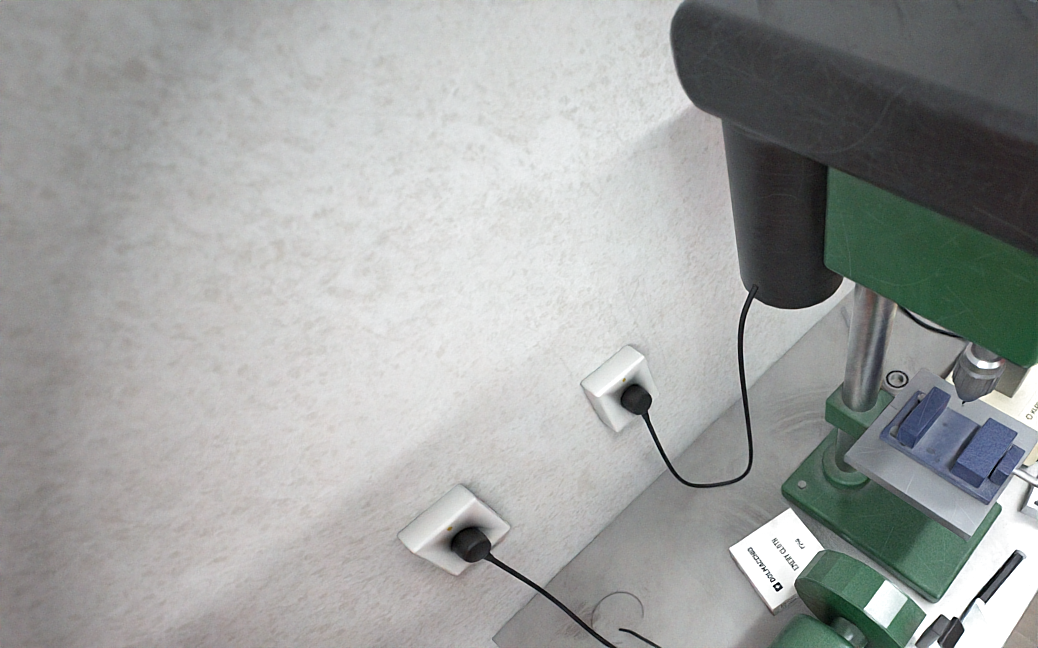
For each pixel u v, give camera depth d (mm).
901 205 398
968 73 311
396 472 528
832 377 1012
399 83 364
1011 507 870
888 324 563
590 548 866
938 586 777
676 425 889
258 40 305
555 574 854
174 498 396
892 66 319
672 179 594
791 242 508
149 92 285
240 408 397
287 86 324
